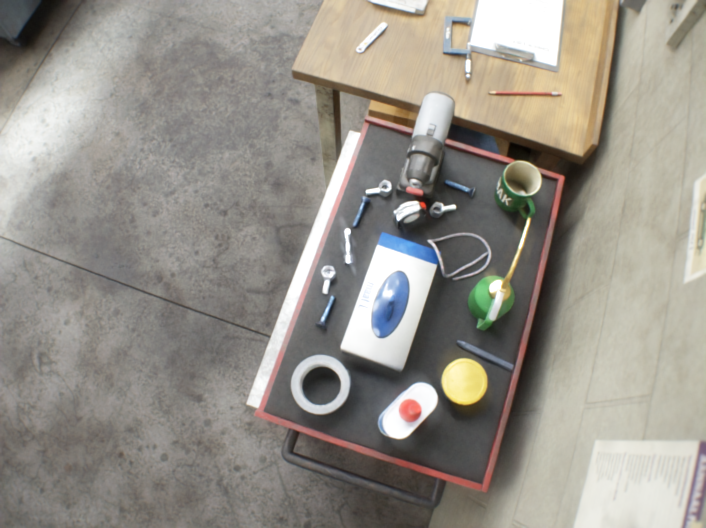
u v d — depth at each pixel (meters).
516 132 1.203
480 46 1.269
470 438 1.025
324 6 1.309
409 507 1.784
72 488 1.784
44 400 1.877
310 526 1.763
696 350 0.576
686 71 0.817
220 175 2.154
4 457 1.809
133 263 2.041
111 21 2.401
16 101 2.270
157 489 1.792
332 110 1.441
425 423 1.033
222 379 1.912
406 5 1.289
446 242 1.145
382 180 1.188
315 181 2.147
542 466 0.944
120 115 2.241
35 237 2.071
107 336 1.954
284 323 1.146
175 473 1.810
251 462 1.826
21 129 2.225
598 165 1.189
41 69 2.322
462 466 1.009
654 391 0.643
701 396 0.536
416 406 0.781
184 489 1.794
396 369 1.043
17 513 1.748
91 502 1.771
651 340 0.696
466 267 1.125
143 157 2.179
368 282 1.046
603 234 1.025
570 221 1.292
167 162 2.172
